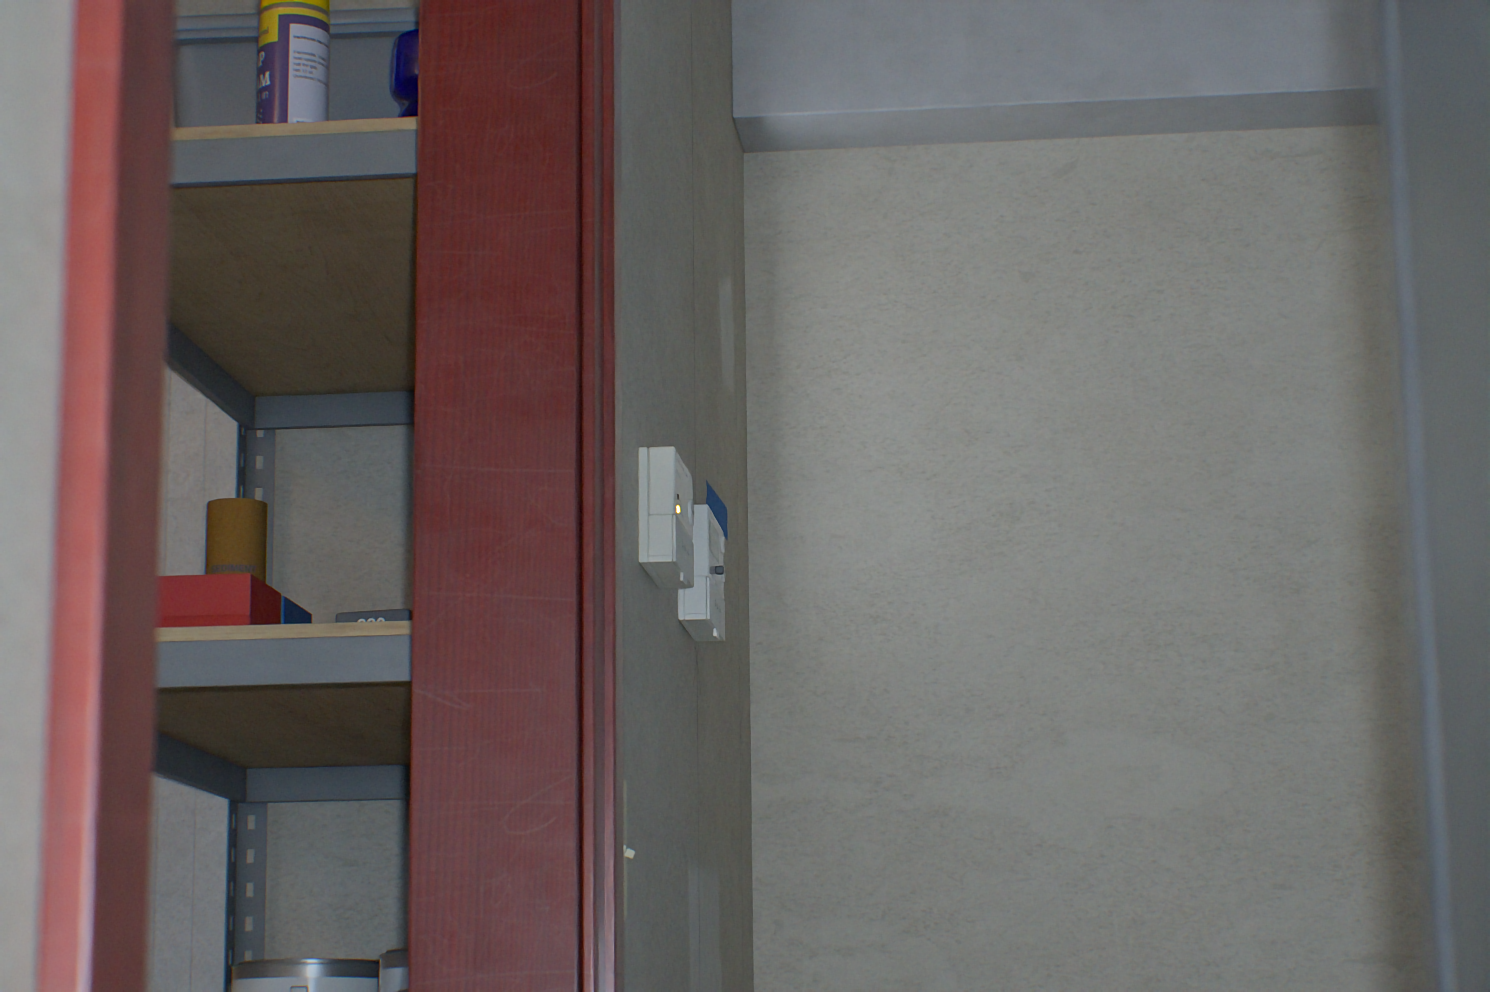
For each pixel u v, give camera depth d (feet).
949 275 11.302
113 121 3.287
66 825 3.125
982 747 10.916
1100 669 10.929
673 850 8.571
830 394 11.256
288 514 11.094
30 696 3.117
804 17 11.127
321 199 8.677
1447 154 2.782
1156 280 11.212
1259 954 10.655
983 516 11.095
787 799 10.953
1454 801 2.868
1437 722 2.972
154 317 3.486
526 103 7.136
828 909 10.854
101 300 3.243
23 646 3.100
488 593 6.894
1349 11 10.904
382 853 10.789
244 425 10.984
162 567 11.104
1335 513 10.956
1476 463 2.662
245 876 10.719
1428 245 2.930
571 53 7.150
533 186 7.090
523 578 6.893
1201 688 10.875
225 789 10.477
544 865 6.748
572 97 7.126
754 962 10.843
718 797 9.831
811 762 10.972
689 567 8.300
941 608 11.040
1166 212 11.262
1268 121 11.193
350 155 8.075
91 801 3.129
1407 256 3.086
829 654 11.049
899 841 10.877
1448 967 2.934
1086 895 10.764
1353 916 10.648
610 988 6.906
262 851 10.731
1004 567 11.046
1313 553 10.934
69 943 3.098
